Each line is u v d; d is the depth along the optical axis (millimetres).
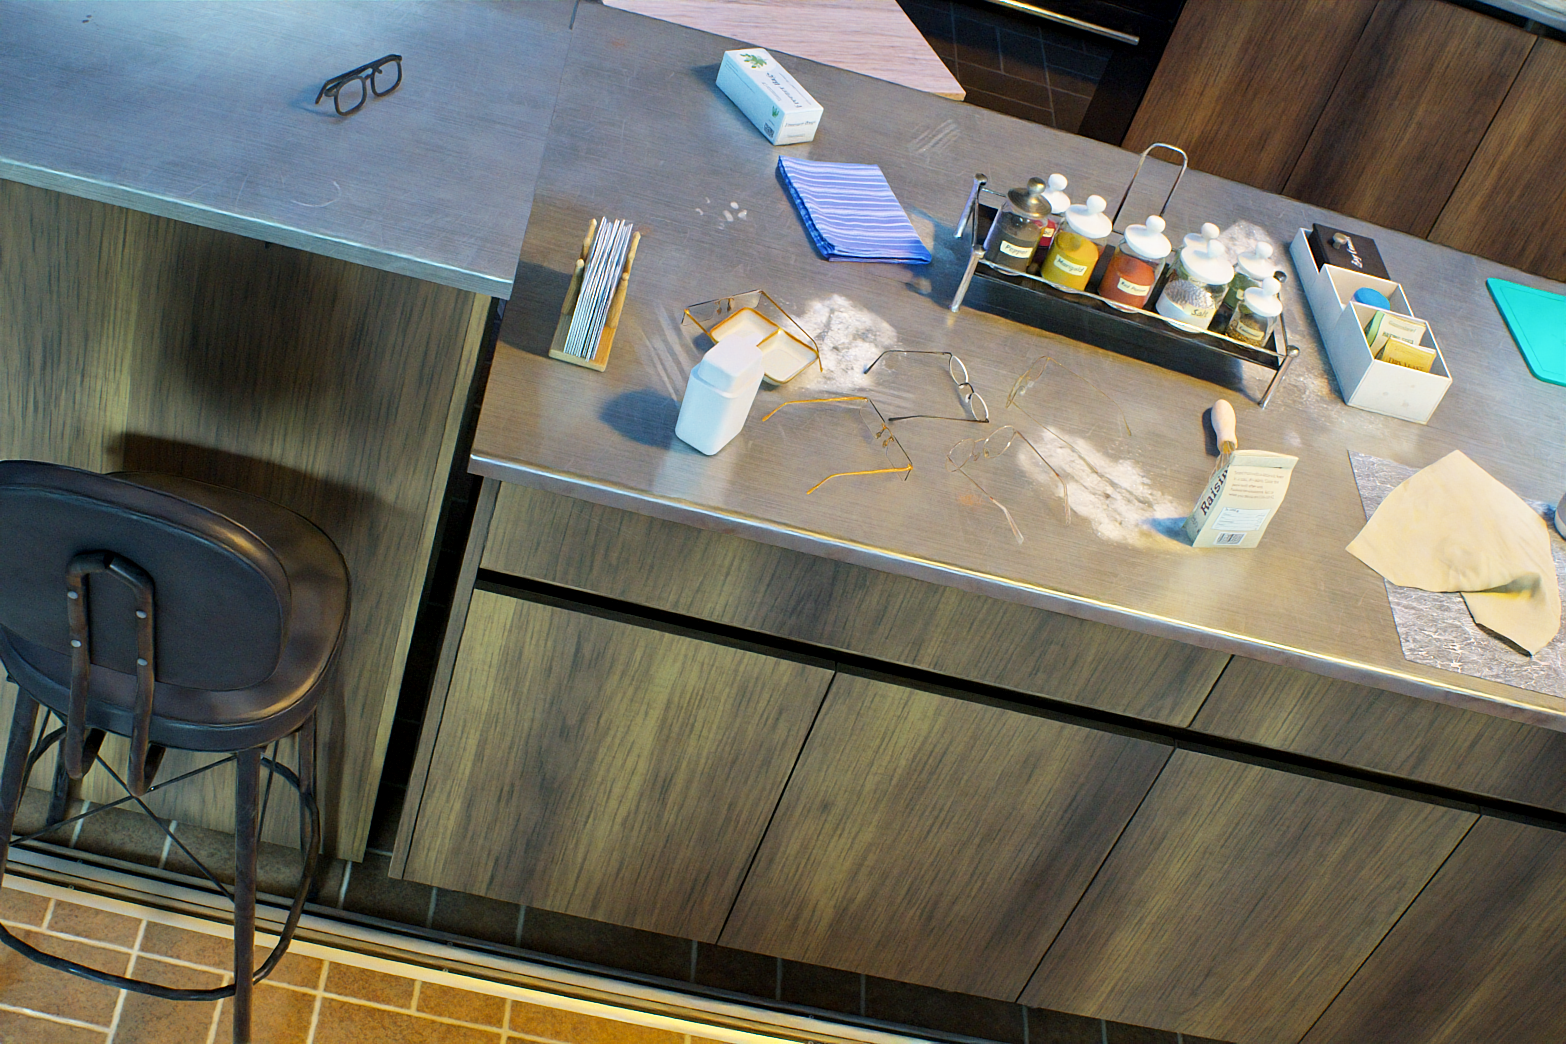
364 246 2096
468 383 2352
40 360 2343
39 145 2057
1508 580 2643
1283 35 4570
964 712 2565
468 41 2448
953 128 3156
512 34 2489
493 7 3027
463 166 2246
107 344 2325
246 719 2124
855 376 2598
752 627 2476
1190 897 2804
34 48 2183
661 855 2771
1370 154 4771
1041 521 2491
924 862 2765
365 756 2790
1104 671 2510
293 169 2152
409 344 2316
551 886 2824
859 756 2625
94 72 2181
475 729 2612
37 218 2209
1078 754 2612
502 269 2127
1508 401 3055
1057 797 2669
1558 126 4693
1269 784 2643
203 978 2724
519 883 2822
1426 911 2818
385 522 2500
